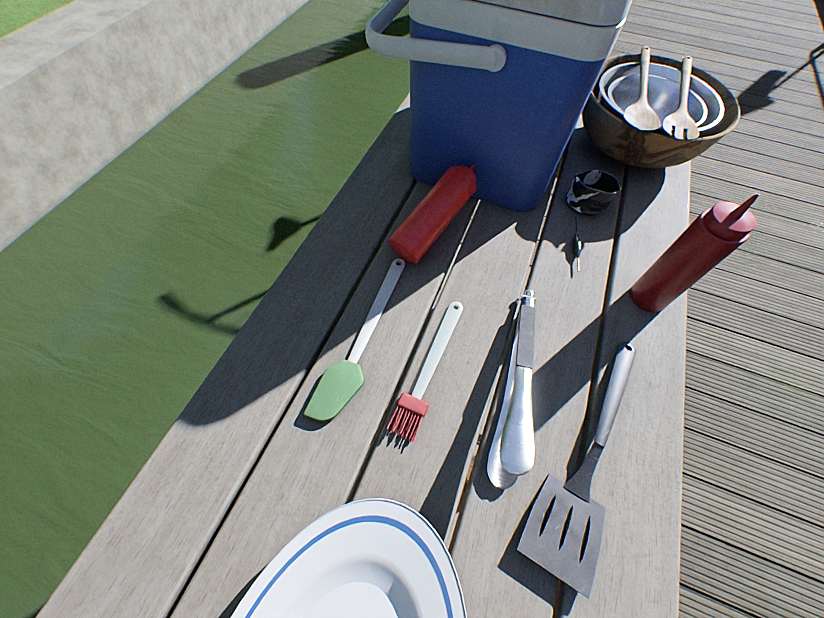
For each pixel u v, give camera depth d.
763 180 1.839
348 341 0.530
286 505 0.426
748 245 1.624
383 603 0.379
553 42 0.438
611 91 0.714
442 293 0.575
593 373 0.533
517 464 0.387
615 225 0.659
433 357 0.513
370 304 0.561
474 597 0.389
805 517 1.100
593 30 0.416
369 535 0.395
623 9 0.405
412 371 0.510
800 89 2.264
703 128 0.626
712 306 1.460
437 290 0.583
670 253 0.495
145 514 0.417
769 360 1.352
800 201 1.773
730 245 0.433
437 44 0.477
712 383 1.301
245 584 0.388
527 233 0.641
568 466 0.456
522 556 0.408
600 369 0.521
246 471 0.445
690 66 0.705
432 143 0.615
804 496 1.129
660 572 0.405
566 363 0.523
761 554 1.050
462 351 0.527
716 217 0.429
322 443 0.460
